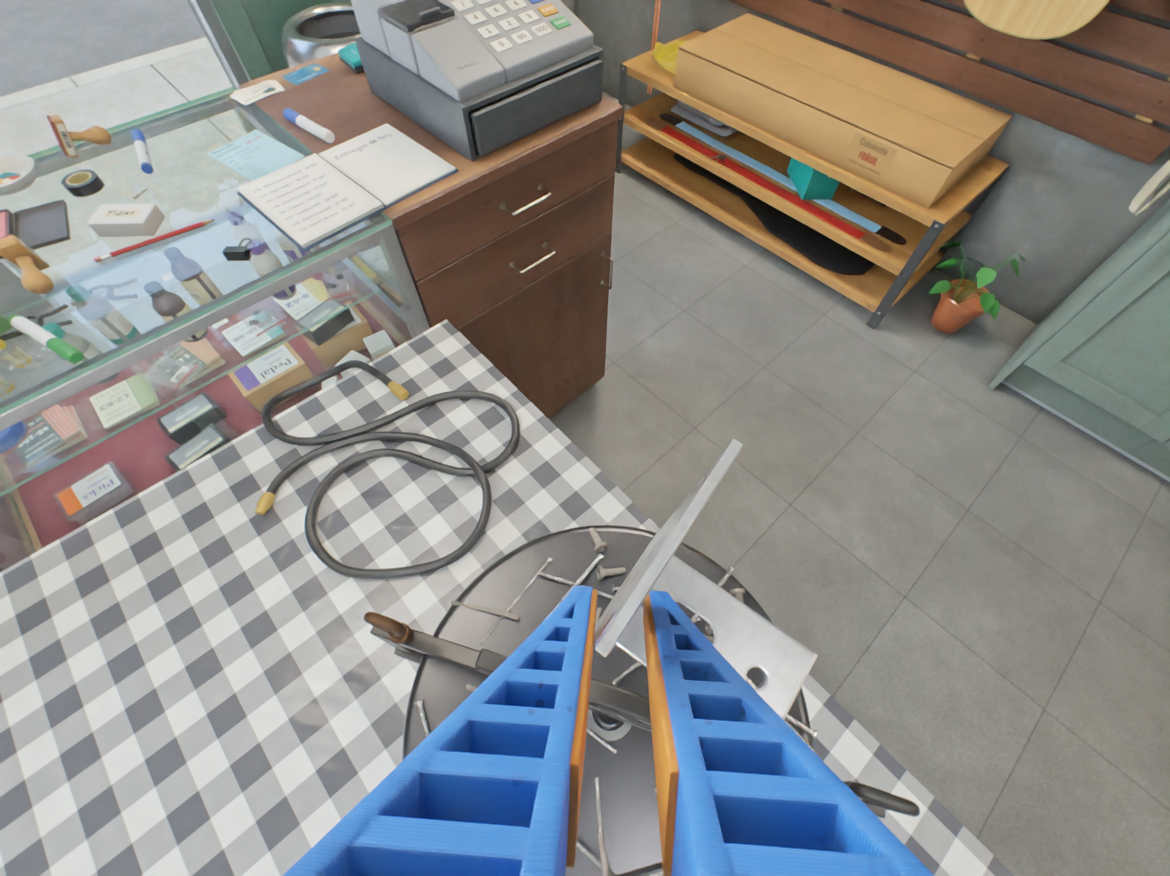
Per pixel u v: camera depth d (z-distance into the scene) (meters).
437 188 0.897
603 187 1.175
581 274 1.327
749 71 1.855
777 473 1.693
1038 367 1.727
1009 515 1.627
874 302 1.988
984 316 2.084
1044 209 1.835
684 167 2.443
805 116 1.776
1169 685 1.376
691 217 2.390
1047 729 1.318
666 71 2.140
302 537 0.703
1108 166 1.654
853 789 0.236
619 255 2.244
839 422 1.803
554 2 0.964
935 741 1.300
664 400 1.841
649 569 0.075
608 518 0.724
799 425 1.794
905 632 1.437
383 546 0.698
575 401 1.833
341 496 0.736
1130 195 1.656
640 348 1.967
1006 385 1.900
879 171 1.712
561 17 0.952
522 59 0.898
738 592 0.344
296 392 0.860
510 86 0.895
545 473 0.760
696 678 0.082
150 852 0.526
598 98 1.026
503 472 0.760
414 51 0.878
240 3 1.771
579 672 0.076
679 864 0.054
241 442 0.780
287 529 0.709
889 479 1.688
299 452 0.772
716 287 2.148
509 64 0.888
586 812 0.284
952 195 1.718
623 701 0.231
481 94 0.879
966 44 1.701
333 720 0.590
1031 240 1.916
